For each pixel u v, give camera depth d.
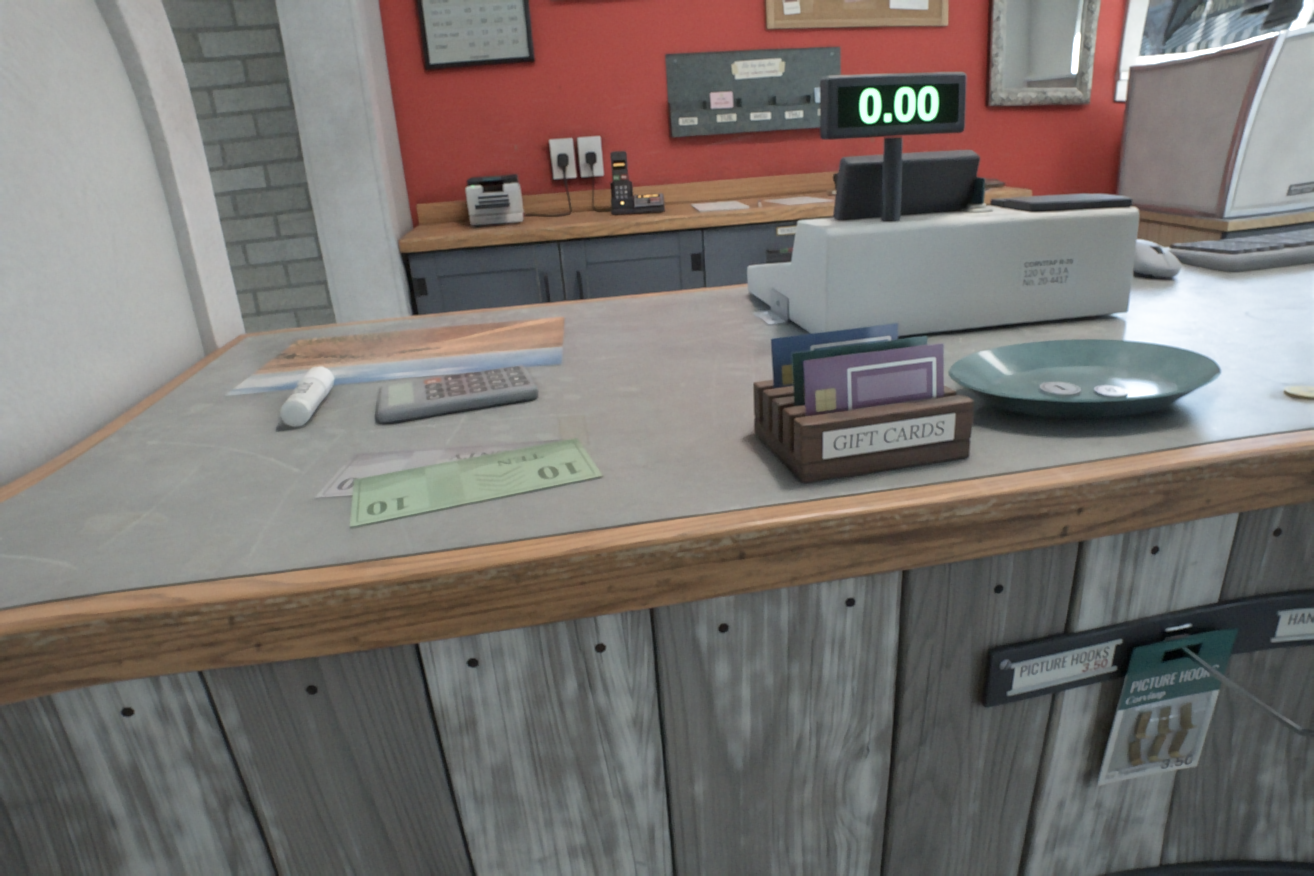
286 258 2.316
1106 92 2.553
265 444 0.545
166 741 0.403
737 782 0.481
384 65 2.132
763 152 2.443
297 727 0.409
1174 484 0.425
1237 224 2.131
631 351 0.718
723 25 2.292
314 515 0.431
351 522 0.417
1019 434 0.474
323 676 0.401
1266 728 0.547
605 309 0.903
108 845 0.419
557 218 2.227
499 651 0.413
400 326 0.886
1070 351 0.575
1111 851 0.568
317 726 0.411
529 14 2.176
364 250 1.936
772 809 0.495
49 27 0.657
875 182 0.677
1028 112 2.535
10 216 0.566
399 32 2.154
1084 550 0.462
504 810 0.452
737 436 0.501
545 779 0.449
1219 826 0.577
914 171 0.676
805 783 0.491
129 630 0.352
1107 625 0.483
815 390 0.430
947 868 0.547
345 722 0.413
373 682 0.407
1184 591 0.485
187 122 0.814
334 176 1.864
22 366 0.551
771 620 0.442
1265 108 2.081
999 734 0.505
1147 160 2.438
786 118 2.376
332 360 0.756
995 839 0.545
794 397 0.448
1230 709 0.535
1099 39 2.485
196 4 2.045
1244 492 0.437
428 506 0.430
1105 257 0.697
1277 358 0.580
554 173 2.330
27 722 0.385
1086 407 0.466
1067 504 0.416
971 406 0.435
